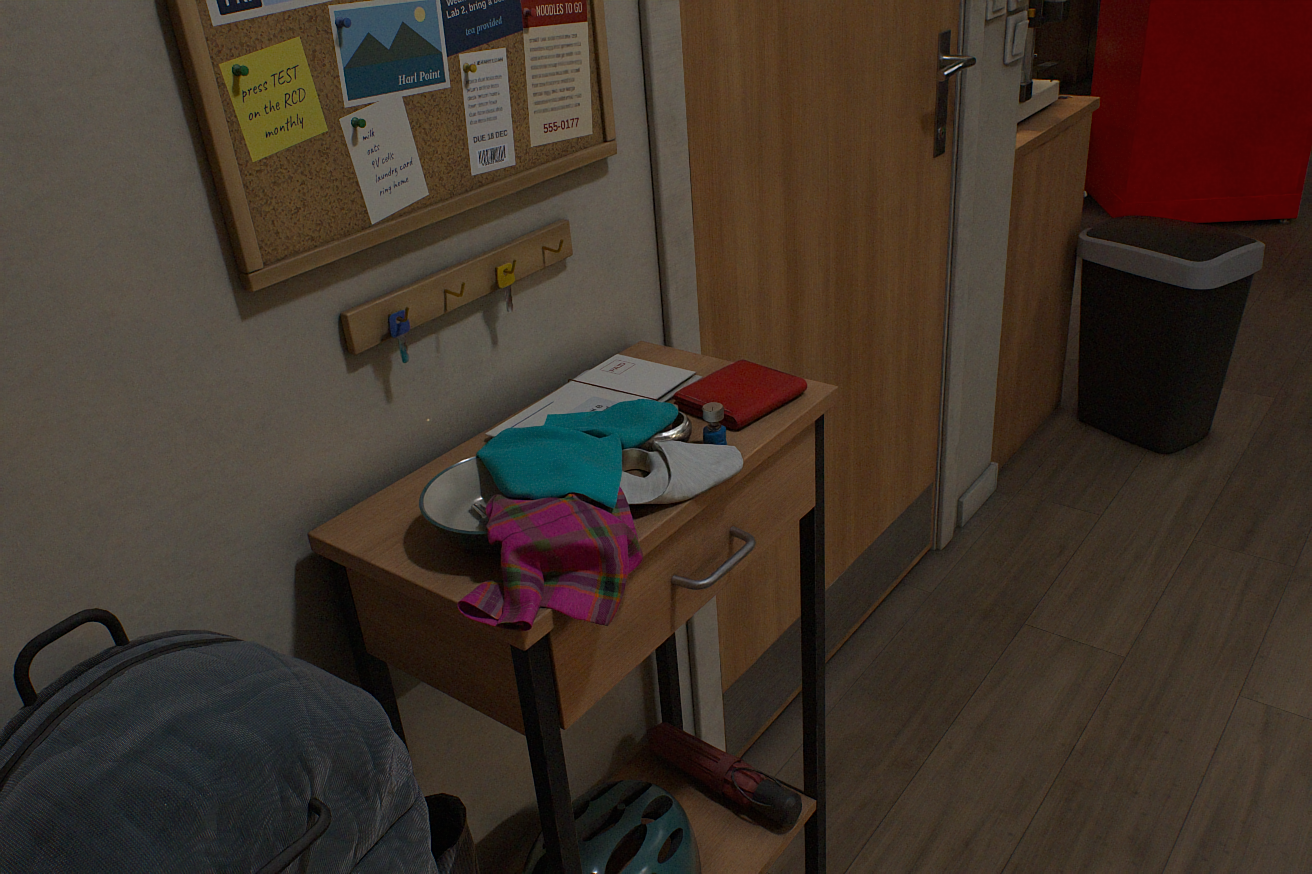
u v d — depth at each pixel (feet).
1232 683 6.359
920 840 5.547
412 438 3.573
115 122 2.590
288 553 3.286
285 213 2.970
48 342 2.587
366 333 3.274
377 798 2.627
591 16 3.721
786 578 6.020
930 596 7.294
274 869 2.269
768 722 6.273
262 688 2.452
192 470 2.966
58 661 2.792
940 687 6.518
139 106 2.625
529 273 3.769
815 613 4.229
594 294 4.132
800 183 5.154
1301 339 10.287
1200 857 5.329
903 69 5.705
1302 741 5.930
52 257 2.549
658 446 3.358
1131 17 12.590
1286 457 8.479
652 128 4.133
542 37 3.561
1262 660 6.509
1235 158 12.728
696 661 5.327
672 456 3.314
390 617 3.250
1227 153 12.708
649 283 4.387
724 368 3.904
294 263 3.006
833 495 6.248
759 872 4.395
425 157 3.303
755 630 5.871
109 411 2.744
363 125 3.051
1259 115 12.486
